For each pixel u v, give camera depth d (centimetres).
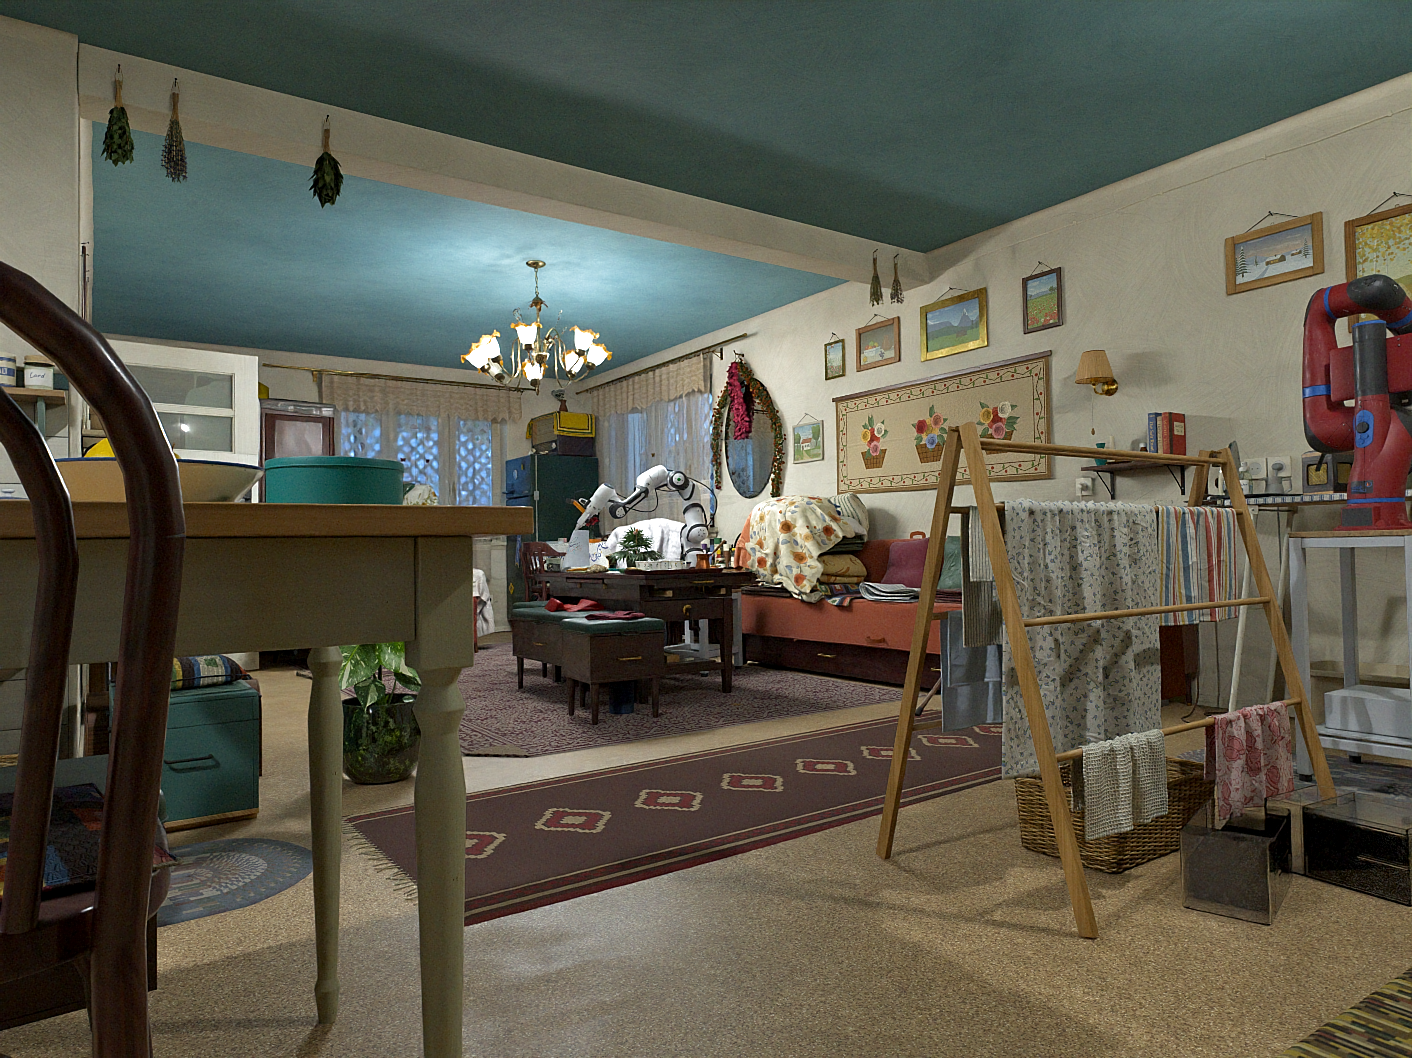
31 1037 133.0
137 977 62.0
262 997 143.8
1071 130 364.0
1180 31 294.9
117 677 61.1
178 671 243.3
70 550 58.0
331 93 324.5
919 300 520.6
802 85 324.9
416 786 91.0
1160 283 403.1
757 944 159.9
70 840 71.2
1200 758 289.6
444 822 90.1
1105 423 425.0
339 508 80.8
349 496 111.4
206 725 235.3
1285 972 146.0
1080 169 402.0
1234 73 322.0
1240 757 203.2
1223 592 229.3
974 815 234.3
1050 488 449.3
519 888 187.6
